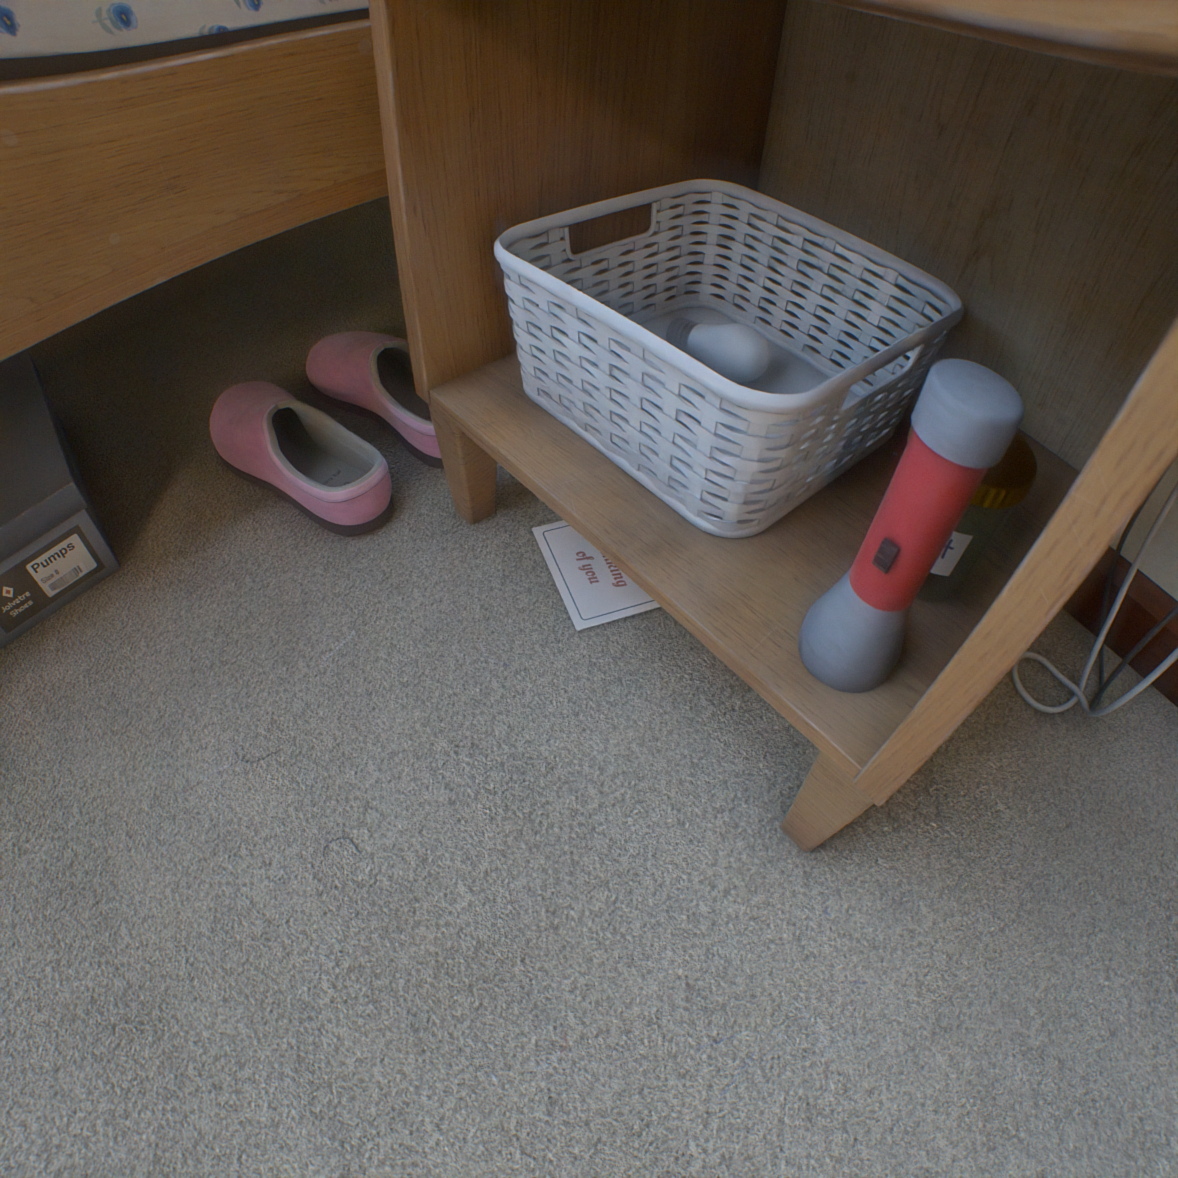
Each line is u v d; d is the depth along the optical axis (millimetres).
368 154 451
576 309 395
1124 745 500
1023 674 544
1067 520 186
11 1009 354
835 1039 376
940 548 291
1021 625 219
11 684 505
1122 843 447
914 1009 385
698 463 391
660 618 571
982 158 420
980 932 414
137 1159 313
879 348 491
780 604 401
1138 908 415
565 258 483
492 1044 375
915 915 424
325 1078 353
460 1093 355
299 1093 346
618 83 425
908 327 464
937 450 249
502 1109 350
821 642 357
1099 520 177
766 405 329
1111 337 417
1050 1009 377
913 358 406
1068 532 188
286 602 570
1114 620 546
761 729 512
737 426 351
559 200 472
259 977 388
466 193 419
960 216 462
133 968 380
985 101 393
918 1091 352
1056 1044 363
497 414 498
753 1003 393
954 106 412
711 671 542
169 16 320
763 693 376
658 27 407
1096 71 338
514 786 481
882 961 406
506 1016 386
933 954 407
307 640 548
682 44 429
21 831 428
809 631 366
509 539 618
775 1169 328
